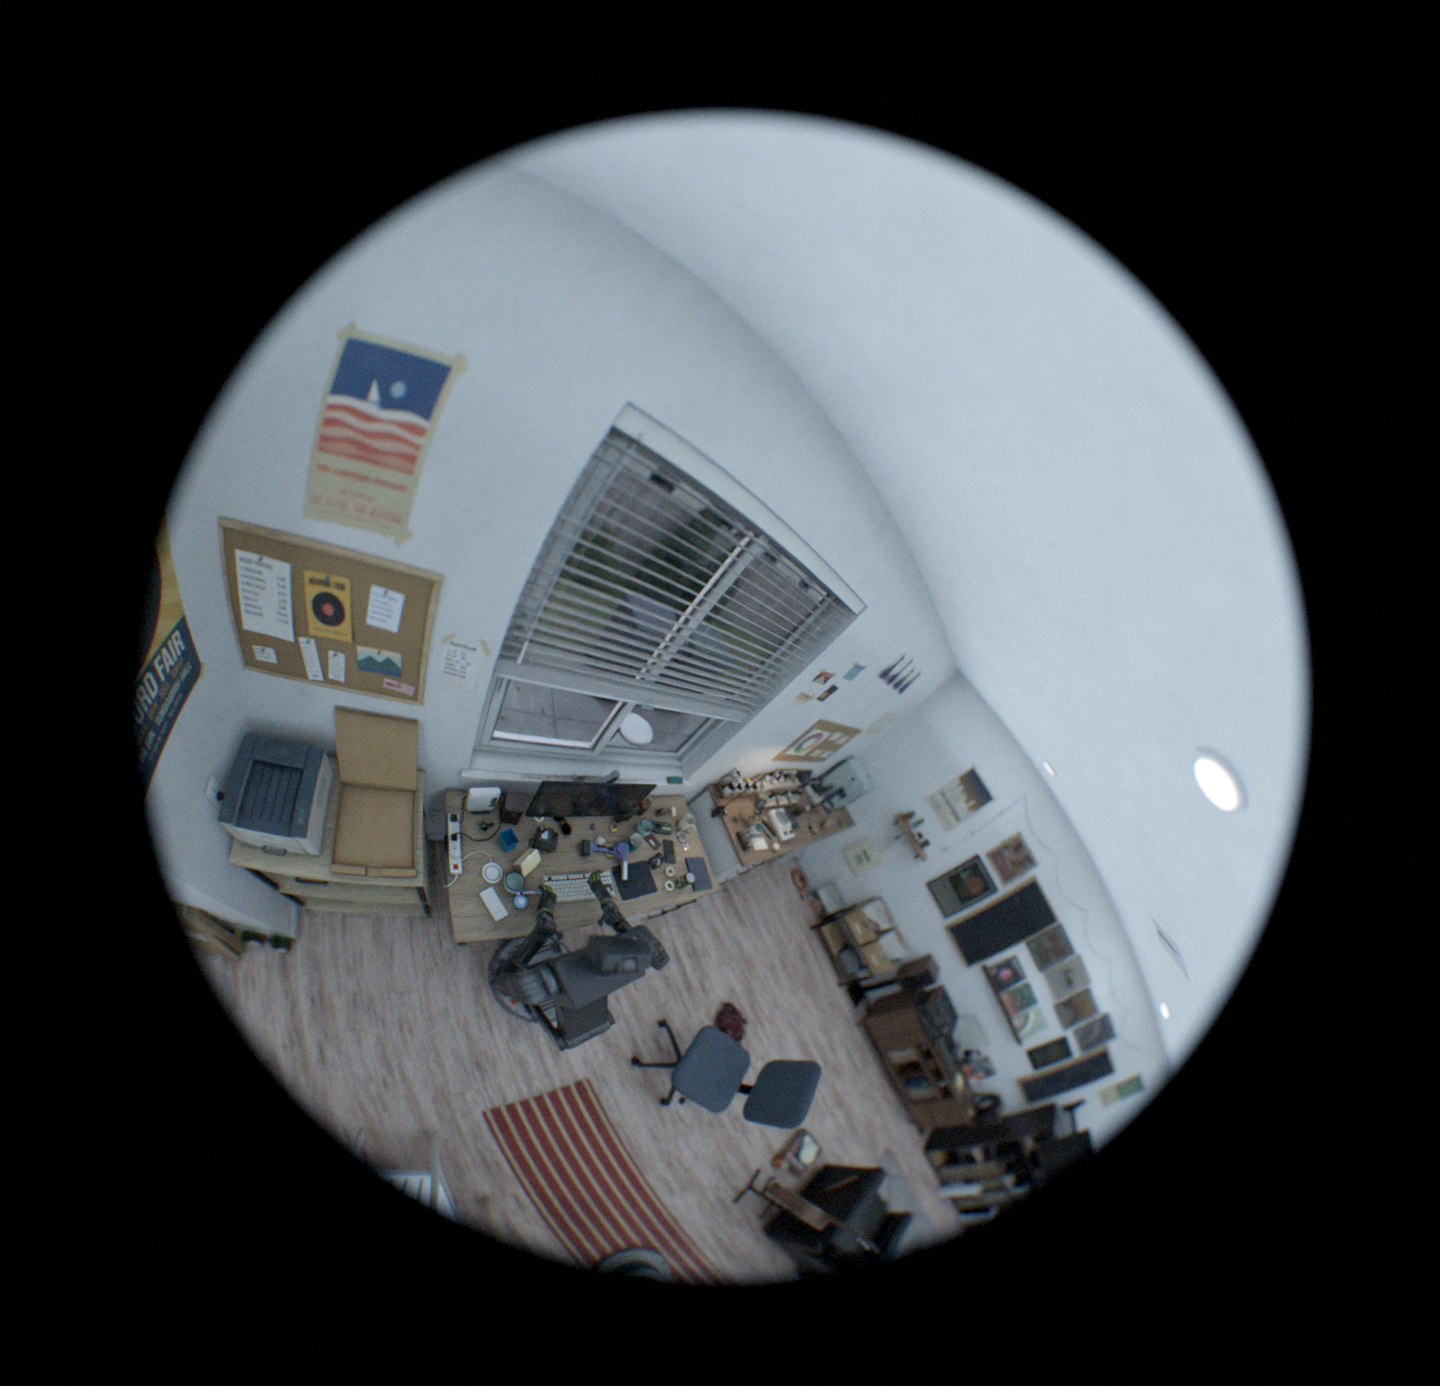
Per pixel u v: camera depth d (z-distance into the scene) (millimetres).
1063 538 334
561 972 700
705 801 2293
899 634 1766
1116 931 1151
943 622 1821
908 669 2219
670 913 2259
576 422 526
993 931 1988
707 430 647
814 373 518
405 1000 766
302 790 512
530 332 333
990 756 2464
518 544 680
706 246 235
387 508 439
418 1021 734
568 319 342
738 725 1887
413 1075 495
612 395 509
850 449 795
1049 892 1758
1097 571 301
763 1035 1804
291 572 352
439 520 534
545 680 1075
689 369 514
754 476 787
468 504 547
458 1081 622
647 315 388
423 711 884
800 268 220
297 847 455
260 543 249
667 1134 906
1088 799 1027
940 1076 1533
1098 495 205
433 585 623
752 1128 1105
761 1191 651
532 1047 1013
